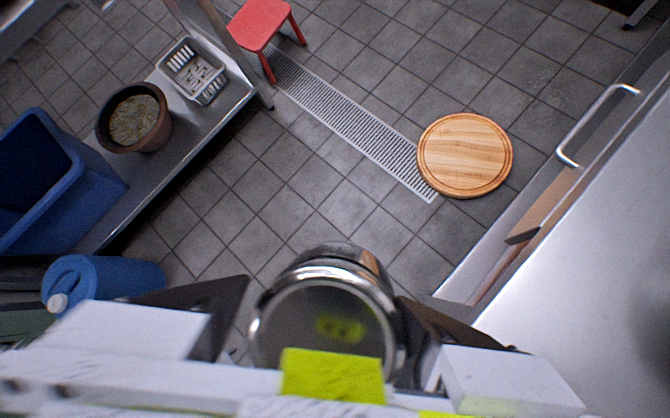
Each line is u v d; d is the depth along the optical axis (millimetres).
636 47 1231
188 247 1364
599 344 304
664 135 343
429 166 1218
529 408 95
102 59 1788
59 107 1748
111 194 1200
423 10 1466
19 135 1130
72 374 77
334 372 79
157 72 1405
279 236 1298
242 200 1376
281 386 73
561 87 1244
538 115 1231
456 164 1200
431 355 119
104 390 76
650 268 312
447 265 1146
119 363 82
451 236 1170
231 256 1315
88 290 1008
